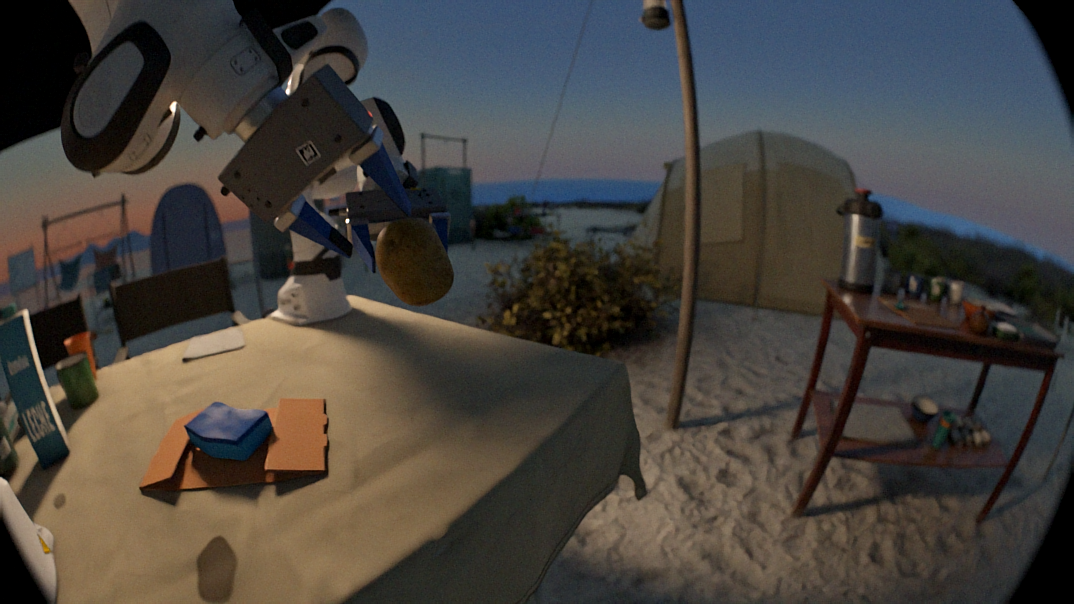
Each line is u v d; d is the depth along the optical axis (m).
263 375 0.459
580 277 2.573
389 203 0.435
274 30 0.172
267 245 4.943
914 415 0.737
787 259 2.860
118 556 0.080
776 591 0.566
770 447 1.190
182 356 0.488
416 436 0.348
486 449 0.332
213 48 0.135
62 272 2.436
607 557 0.828
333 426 0.353
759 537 0.777
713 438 1.324
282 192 0.249
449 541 0.237
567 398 0.426
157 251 3.538
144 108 0.115
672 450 1.289
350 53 0.490
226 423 0.272
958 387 1.059
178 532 0.148
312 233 0.298
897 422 0.755
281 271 5.229
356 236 0.384
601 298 2.398
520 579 0.319
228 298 1.037
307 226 0.290
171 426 0.277
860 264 0.847
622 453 0.547
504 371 0.503
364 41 0.513
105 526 0.096
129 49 0.078
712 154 3.477
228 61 0.149
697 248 1.228
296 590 0.148
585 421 0.413
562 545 0.431
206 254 4.338
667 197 3.624
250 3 0.957
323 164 0.245
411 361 0.534
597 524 0.961
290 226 0.284
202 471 0.227
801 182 2.760
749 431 1.326
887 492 0.713
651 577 0.734
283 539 0.189
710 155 3.491
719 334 2.491
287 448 0.287
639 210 32.025
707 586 0.661
